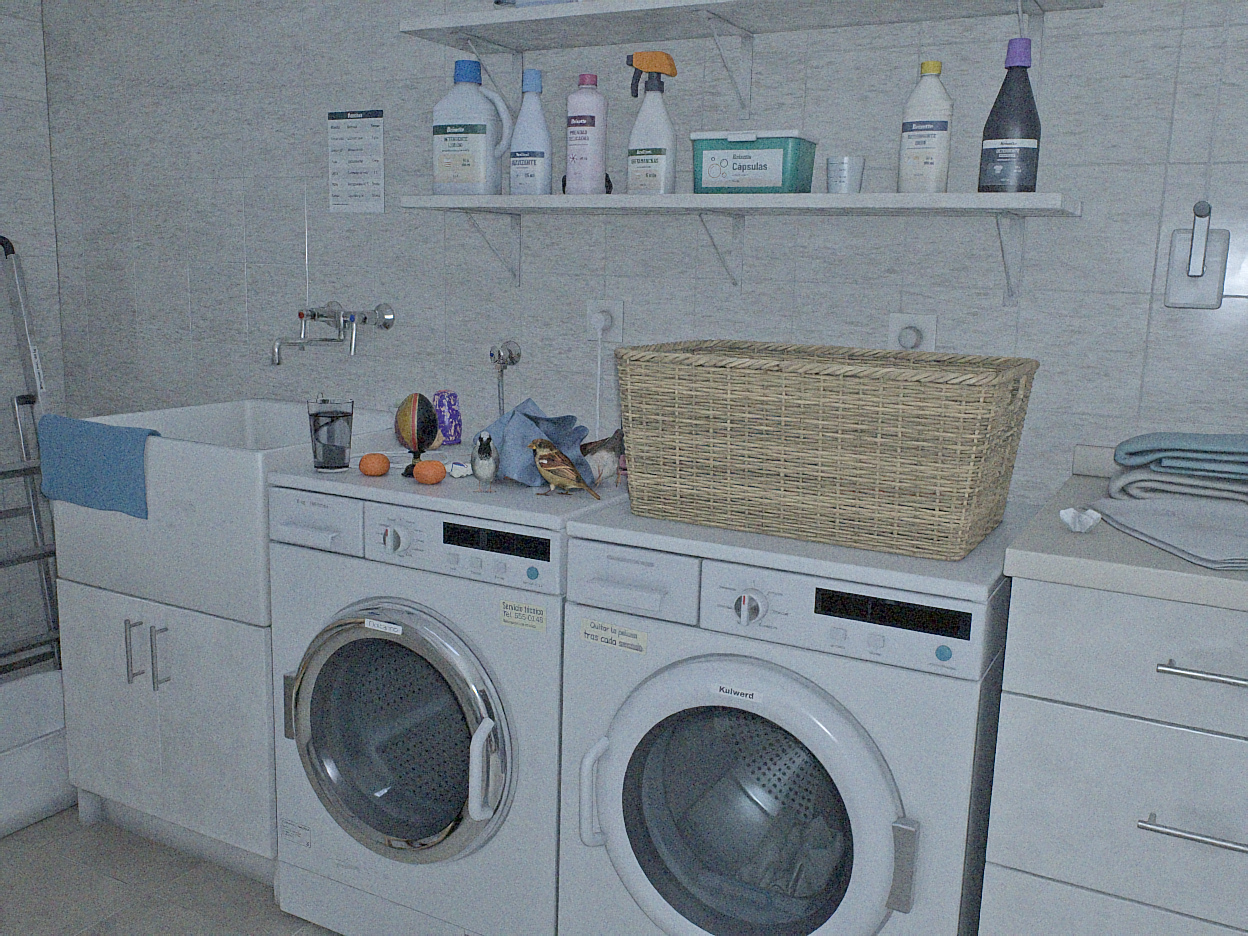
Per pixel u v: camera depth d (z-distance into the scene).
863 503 1.500
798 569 1.469
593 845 1.606
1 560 2.762
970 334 1.924
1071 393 1.860
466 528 1.744
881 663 1.441
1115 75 1.761
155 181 2.819
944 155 1.744
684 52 2.097
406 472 1.932
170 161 2.784
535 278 2.325
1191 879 1.322
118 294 2.947
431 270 2.450
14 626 3.054
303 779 2.010
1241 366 1.736
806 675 1.488
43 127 2.967
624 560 1.592
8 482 2.992
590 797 1.582
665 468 1.632
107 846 2.330
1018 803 1.407
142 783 2.250
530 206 2.016
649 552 1.573
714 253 2.127
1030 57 1.676
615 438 1.851
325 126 2.533
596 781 1.628
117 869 2.245
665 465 1.633
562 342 2.317
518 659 1.739
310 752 1.927
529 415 1.914
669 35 2.058
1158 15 1.721
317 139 2.549
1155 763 1.323
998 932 1.444
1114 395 1.829
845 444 1.489
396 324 2.518
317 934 2.049
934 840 1.436
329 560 1.900
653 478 1.648
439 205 2.110
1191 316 1.759
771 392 1.521
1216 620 1.269
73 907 2.110
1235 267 1.720
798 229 2.042
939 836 1.432
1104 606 1.324
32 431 3.036
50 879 2.202
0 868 2.236
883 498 1.485
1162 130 1.741
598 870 1.699
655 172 1.958
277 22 2.555
